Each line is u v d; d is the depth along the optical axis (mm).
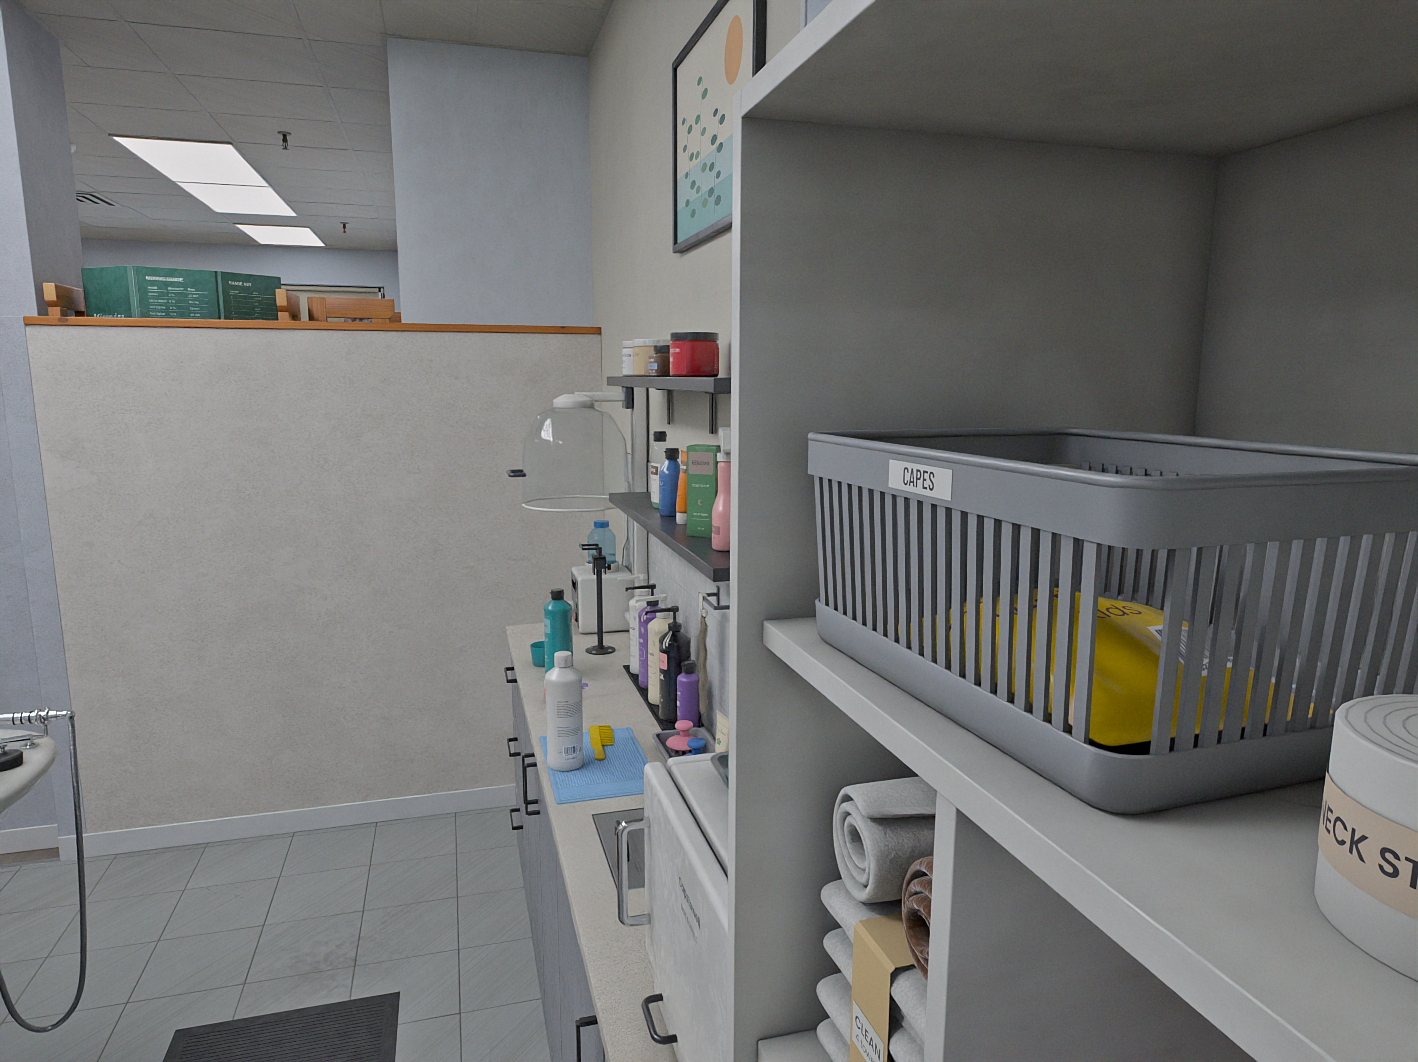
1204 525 346
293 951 2845
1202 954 284
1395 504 379
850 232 642
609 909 1506
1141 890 320
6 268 3127
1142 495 340
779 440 653
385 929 2960
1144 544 342
